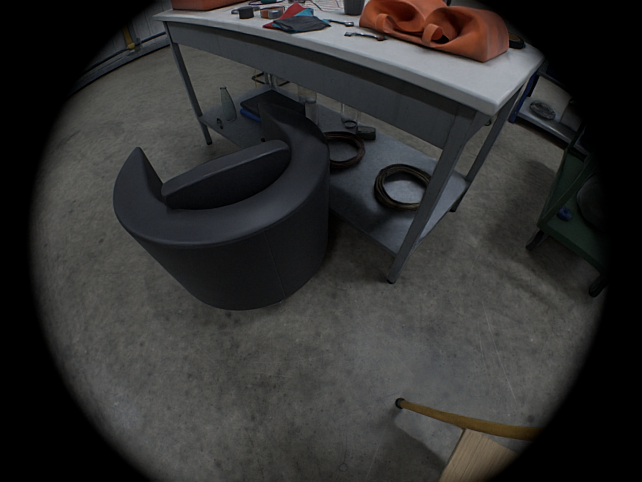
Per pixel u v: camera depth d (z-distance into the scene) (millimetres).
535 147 1872
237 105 1770
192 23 957
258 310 1166
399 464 821
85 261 1327
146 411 918
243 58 962
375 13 644
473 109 507
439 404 930
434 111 584
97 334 1092
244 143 1497
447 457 822
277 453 852
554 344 1026
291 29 654
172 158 1827
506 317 1115
